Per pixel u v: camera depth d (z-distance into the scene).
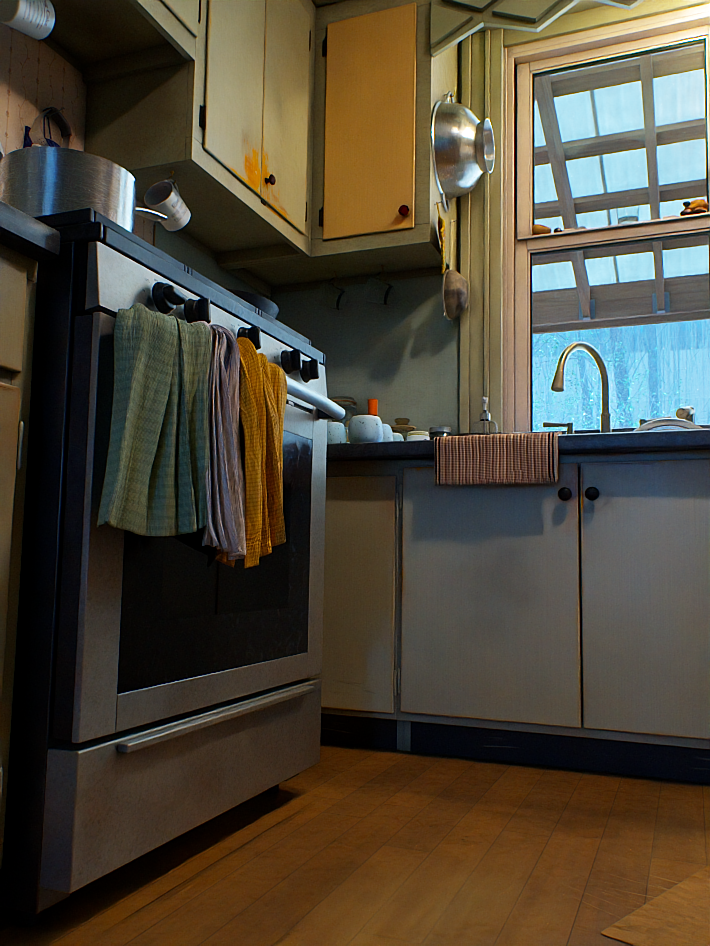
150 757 1.194
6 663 1.064
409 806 1.641
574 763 1.972
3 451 1.054
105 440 1.116
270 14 2.398
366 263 2.796
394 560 2.113
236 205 2.360
